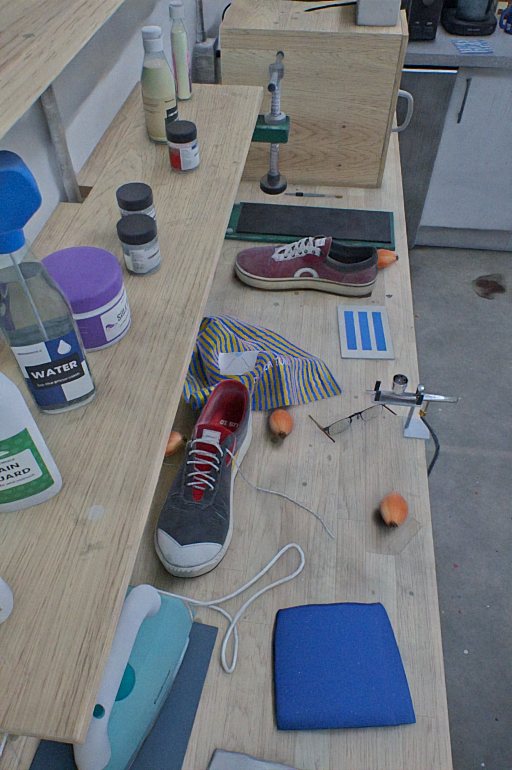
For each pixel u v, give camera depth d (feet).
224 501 2.645
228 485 2.694
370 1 3.922
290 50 4.100
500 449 6.600
